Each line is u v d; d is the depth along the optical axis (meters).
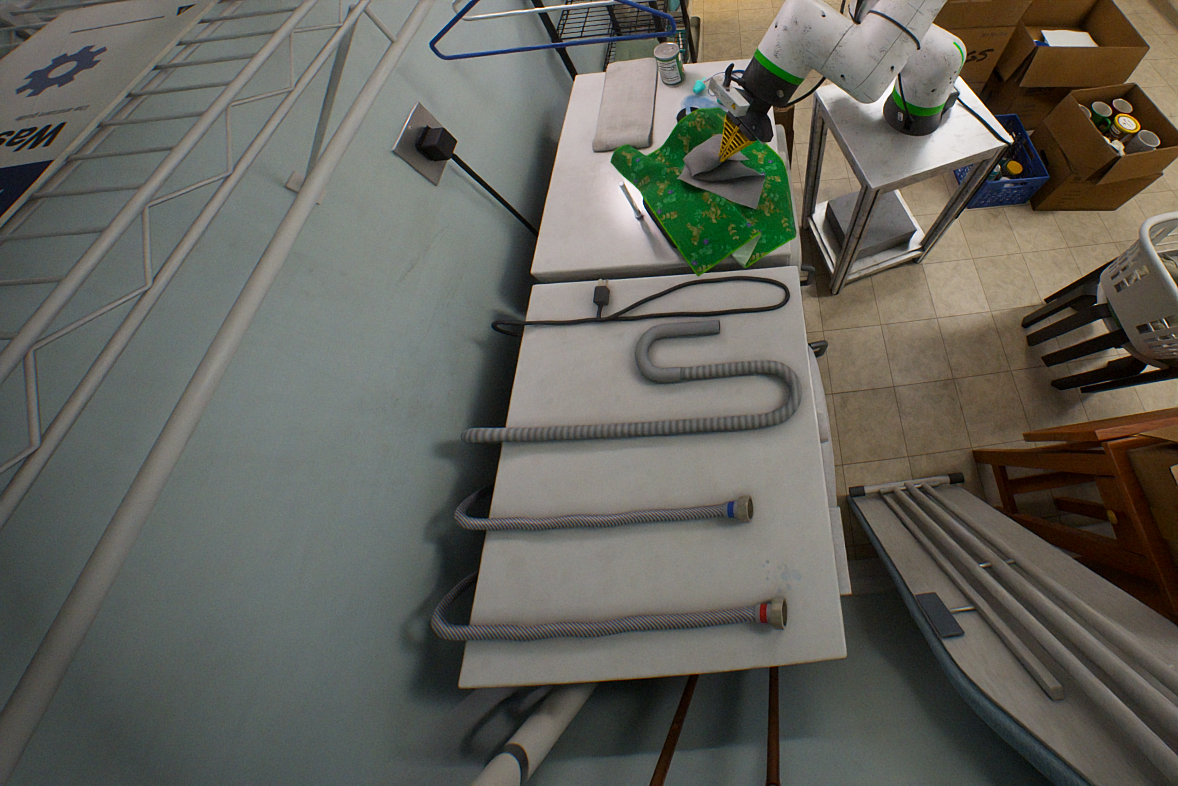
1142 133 1.568
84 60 0.237
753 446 0.669
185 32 0.251
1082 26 1.961
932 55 0.872
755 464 0.655
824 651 0.527
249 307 0.222
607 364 0.743
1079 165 1.558
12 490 0.137
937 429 1.389
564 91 1.372
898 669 0.667
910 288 1.666
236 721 0.378
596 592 0.564
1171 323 0.952
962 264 1.713
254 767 0.385
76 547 0.298
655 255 0.858
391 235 0.649
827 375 1.500
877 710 0.570
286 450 0.461
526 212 1.080
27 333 0.144
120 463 0.328
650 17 1.936
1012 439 1.360
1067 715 0.418
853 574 1.106
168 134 0.382
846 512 1.270
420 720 0.580
